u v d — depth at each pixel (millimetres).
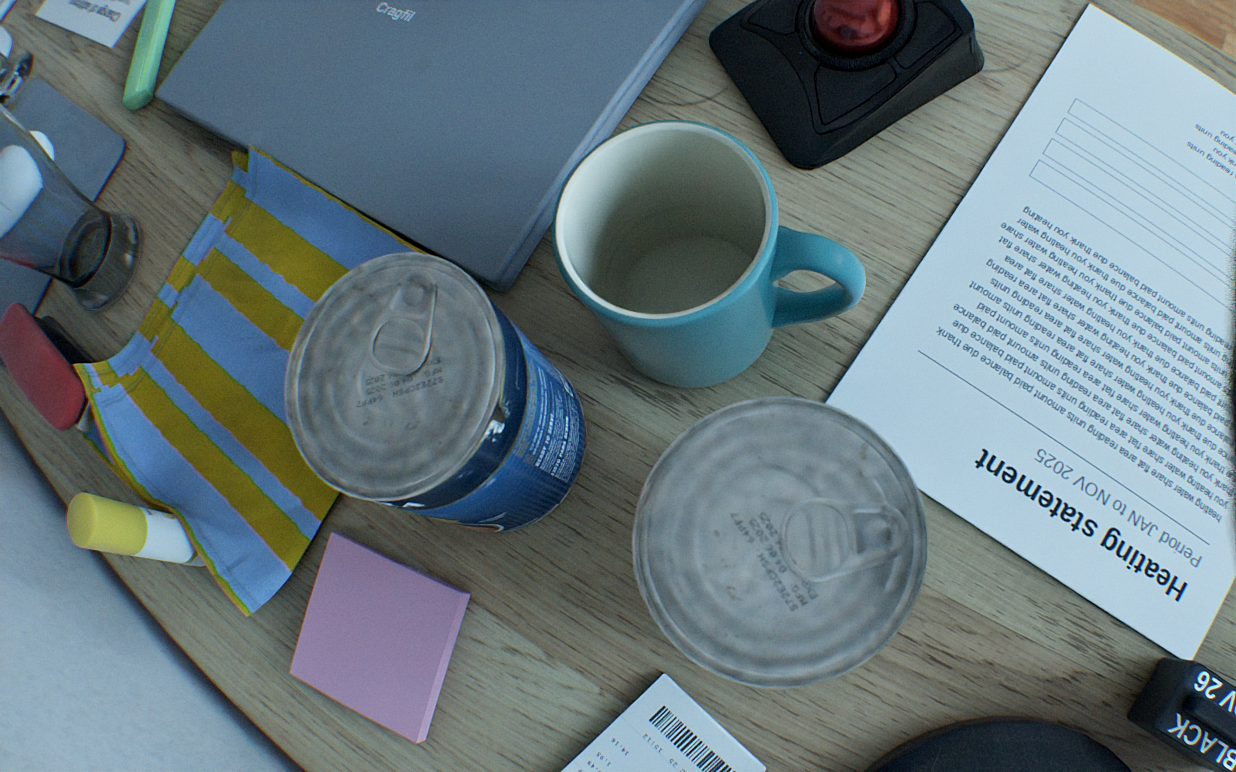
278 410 368
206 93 411
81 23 482
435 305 265
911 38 376
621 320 276
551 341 377
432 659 325
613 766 314
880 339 368
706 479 245
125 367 376
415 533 352
